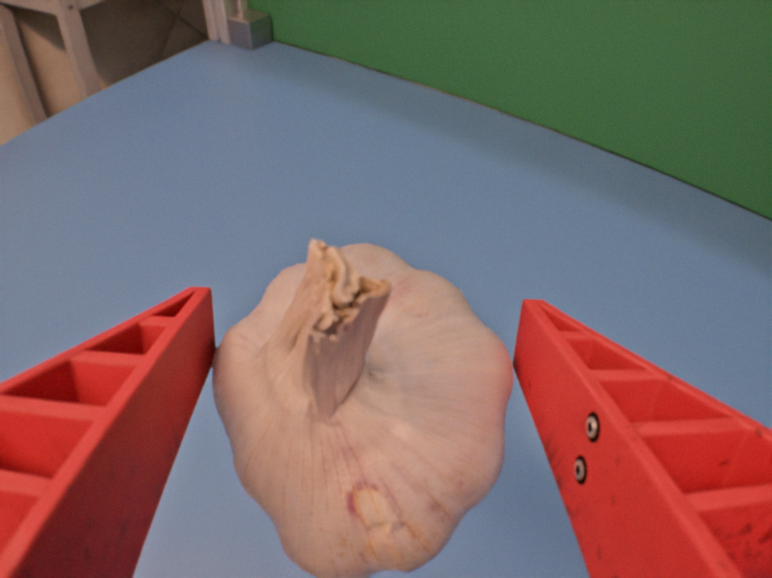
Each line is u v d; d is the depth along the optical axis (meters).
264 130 0.513
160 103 0.559
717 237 0.405
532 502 0.265
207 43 0.672
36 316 0.352
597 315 0.351
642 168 0.469
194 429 0.295
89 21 1.178
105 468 0.056
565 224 0.414
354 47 0.600
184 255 0.393
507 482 0.273
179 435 0.083
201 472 0.277
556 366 0.085
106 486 0.056
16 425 0.060
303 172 0.463
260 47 0.655
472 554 0.247
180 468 0.278
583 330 0.091
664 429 0.063
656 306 0.355
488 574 0.240
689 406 0.072
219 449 0.287
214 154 0.486
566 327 0.095
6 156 0.501
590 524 0.067
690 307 0.354
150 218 0.424
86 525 0.050
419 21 0.530
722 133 0.410
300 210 0.427
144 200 0.440
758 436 0.062
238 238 0.405
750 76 0.371
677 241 0.401
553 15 0.445
